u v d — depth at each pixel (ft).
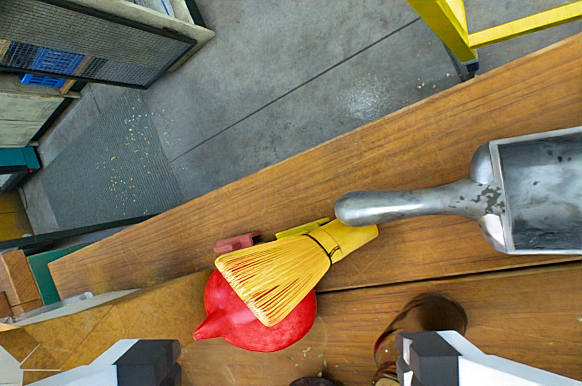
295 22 3.880
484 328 0.720
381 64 3.436
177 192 5.668
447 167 0.701
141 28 3.861
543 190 0.608
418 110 0.711
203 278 1.130
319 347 0.986
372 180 0.798
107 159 6.750
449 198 0.582
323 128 3.945
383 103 3.503
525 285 0.661
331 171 0.854
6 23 3.330
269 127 4.373
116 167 6.614
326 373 0.990
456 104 0.669
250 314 0.778
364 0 3.404
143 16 3.814
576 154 0.565
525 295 0.665
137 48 4.242
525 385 0.203
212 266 1.186
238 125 4.659
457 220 0.710
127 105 6.016
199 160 5.235
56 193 8.439
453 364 0.242
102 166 6.912
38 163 8.484
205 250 1.190
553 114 0.587
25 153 8.345
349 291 0.896
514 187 0.633
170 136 5.519
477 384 0.229
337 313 0.927
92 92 6.620
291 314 0.787
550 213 0.601
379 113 3.547
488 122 0.644
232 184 1.055
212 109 4.877
